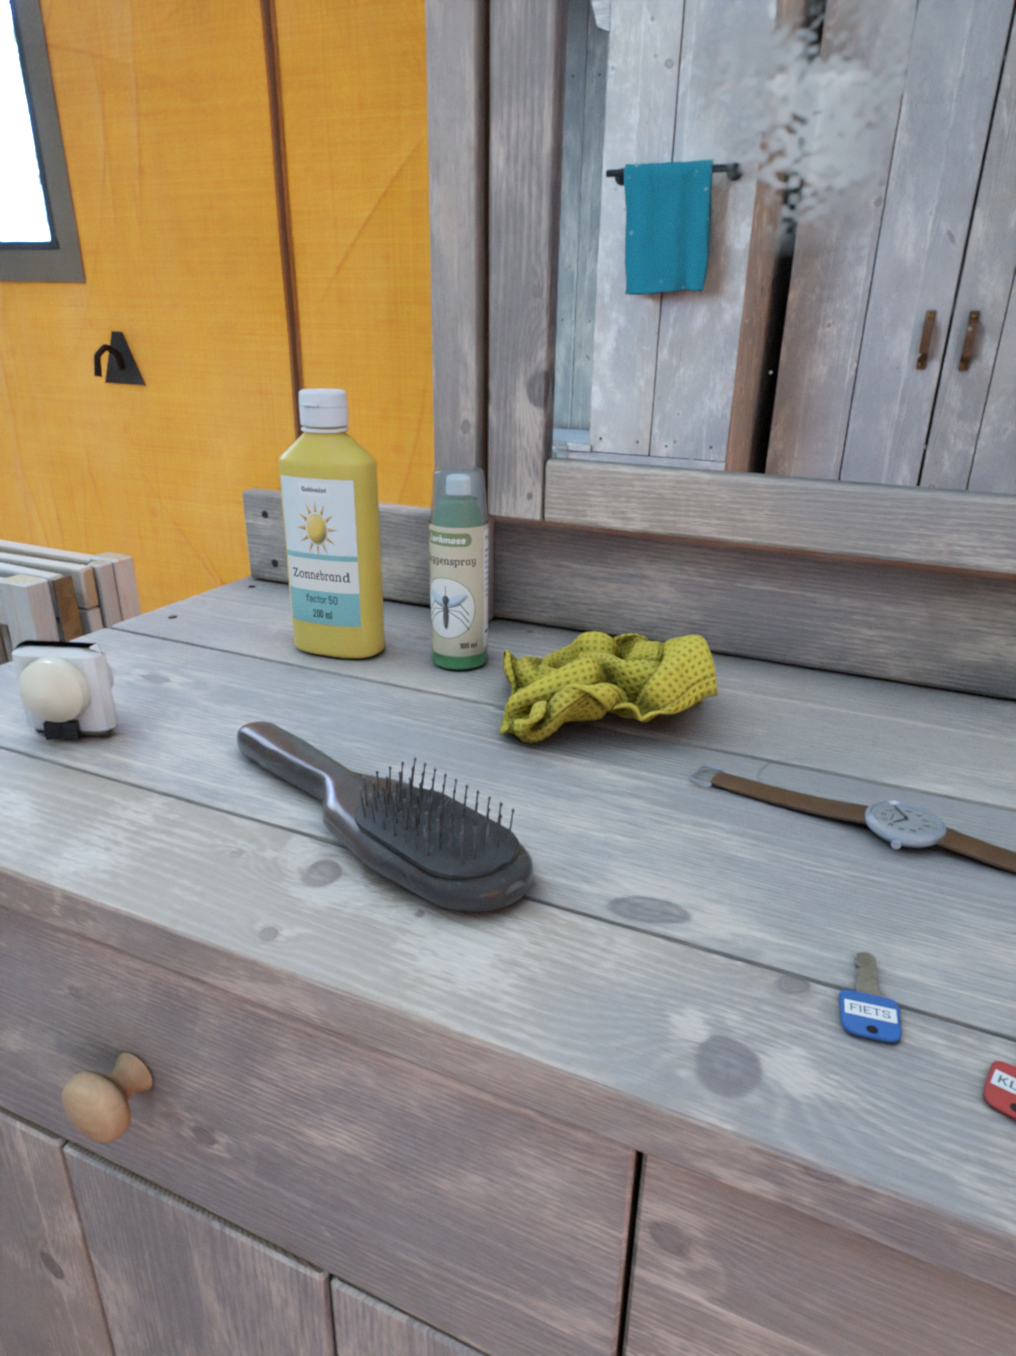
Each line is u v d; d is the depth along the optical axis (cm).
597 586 73.4
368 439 92.5
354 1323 46.4
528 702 55.6
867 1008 34.1
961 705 62.8
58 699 52.3
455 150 61.7
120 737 55.4
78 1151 52.8
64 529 115.8
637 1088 30.7
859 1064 31.9
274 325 92.1
